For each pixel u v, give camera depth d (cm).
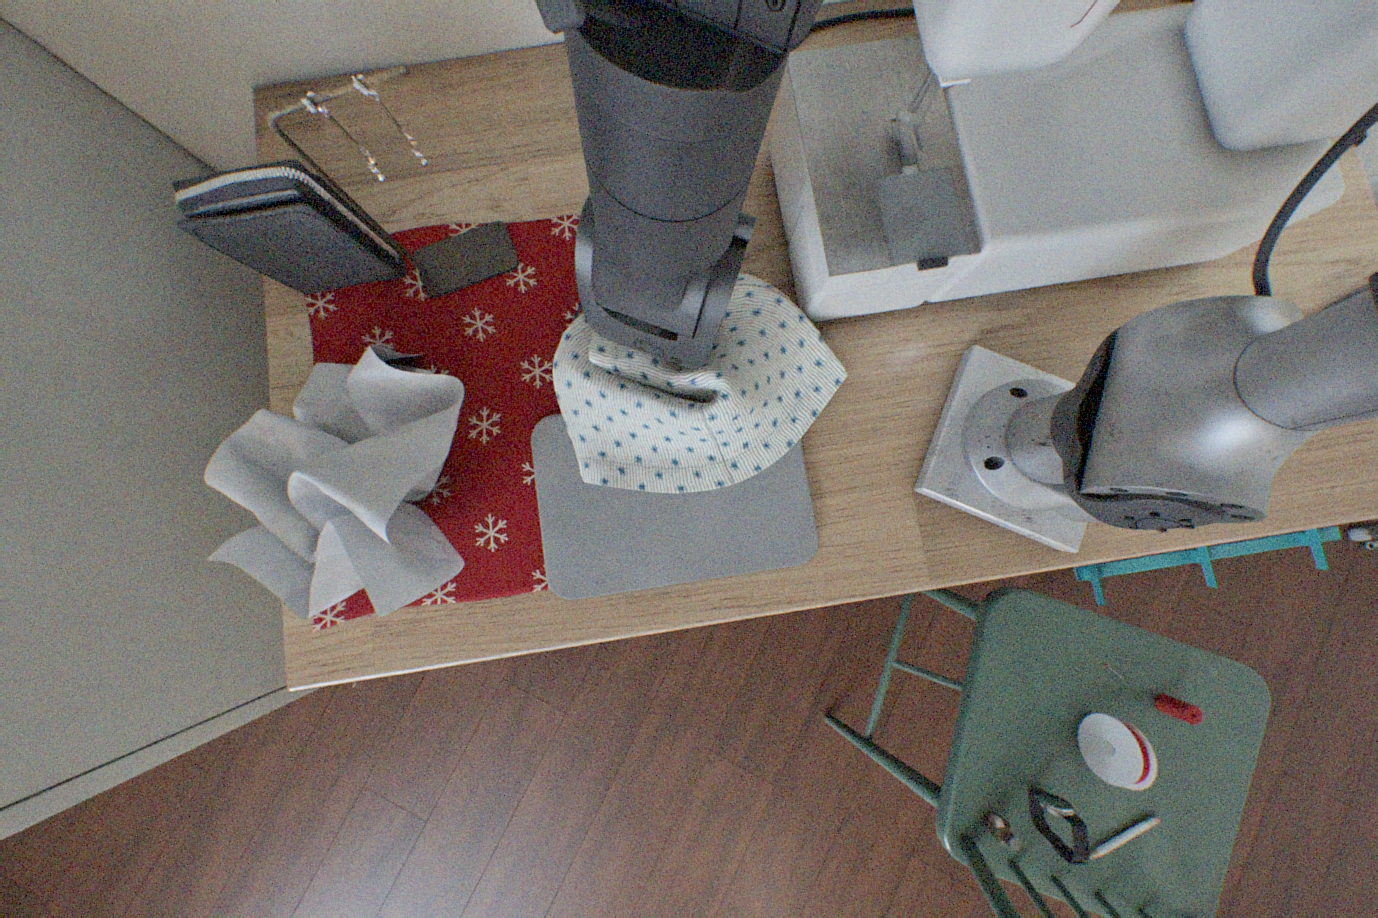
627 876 98.9
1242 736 59.1
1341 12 21.5
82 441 31.6
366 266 32.6
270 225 27.0
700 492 33.2
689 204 13.8
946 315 35.1
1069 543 31.8
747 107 11.1
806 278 31.4
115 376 34.1
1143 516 21.6
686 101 10.4
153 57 34.6
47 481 29.6
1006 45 18.3
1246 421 17.6
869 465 33.9
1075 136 27.9
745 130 11.9
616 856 99.3
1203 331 20.1
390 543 26.7
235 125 40.7
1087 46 28.6
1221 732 59.1
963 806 58.3
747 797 100.5
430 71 37.5
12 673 26.9
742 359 29.6
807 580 33.0
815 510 33.5
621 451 32.9
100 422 32.7
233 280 44.7
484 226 35.6
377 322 35.1
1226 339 19.0
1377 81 22.3
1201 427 18.9
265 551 28.1
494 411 34.4
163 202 39.4
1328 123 25.0
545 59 37.5
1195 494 19.1
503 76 37.4
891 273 28.0
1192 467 19.3
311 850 99.7
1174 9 28.8
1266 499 18.9
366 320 35.2
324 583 27.9
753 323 30.7
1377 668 102.9
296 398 33.2
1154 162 27.7
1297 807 99.8
